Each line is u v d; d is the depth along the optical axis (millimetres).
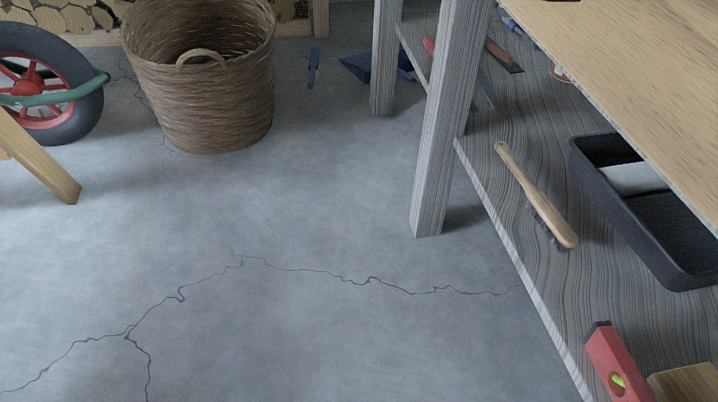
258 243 1207
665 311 718
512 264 1185
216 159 1434
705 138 333
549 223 796
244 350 1001
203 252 1181
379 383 959
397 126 1581
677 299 734
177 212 1275
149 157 1430
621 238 820
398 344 1021
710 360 664
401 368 983
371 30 2076
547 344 1032
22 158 1067
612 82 419
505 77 1192
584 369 648
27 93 1293
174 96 1271
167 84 1241
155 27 1549
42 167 1137
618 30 406
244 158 1441
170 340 1011
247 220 1262
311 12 2187
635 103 395
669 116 362
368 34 2048
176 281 1118
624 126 410
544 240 812
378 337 1032
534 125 1050
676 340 684
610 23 414
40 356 977
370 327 1048
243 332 1030
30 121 1385
